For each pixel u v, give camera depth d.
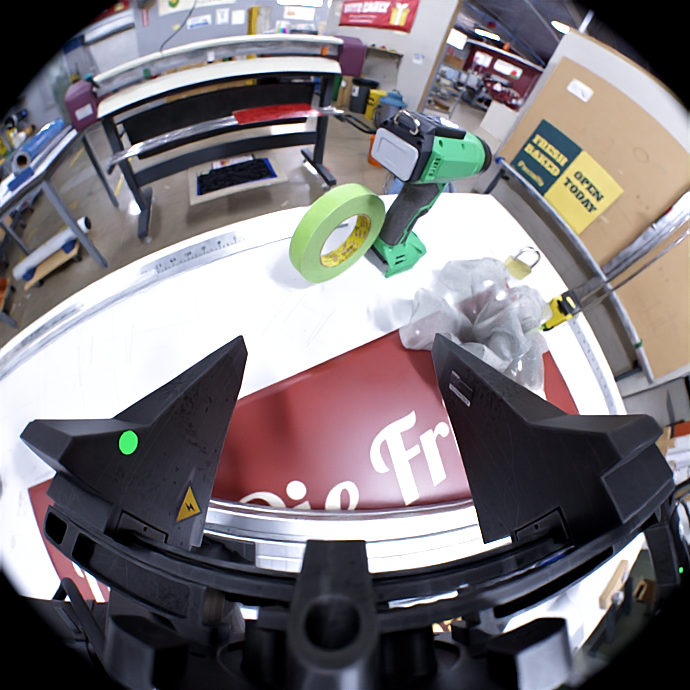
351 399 0.270
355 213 0.237
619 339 1.362
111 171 0.709
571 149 1.035
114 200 1.261
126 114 2.462
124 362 0.231
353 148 2.139
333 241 0.357
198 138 1.150
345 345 0.295
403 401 0.280
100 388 0.211
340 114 1.113
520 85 5.181
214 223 1.411
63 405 0.185
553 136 1.100
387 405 0.275
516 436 0.051
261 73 0.783
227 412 0.083
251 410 0.246
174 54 0.449
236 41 0.531
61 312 0.222
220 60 1.968
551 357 0.357
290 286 0.313
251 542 0.157
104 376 0.218
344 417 0.261
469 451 0.073
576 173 1.110
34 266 0.835
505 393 0.059
